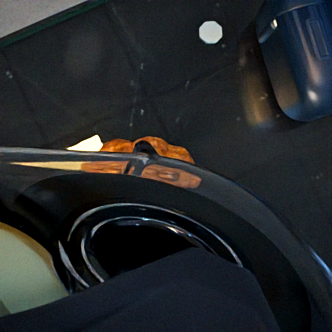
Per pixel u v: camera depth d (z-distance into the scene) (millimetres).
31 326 56
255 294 93
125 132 291
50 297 94
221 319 83
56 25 292
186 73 295
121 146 261
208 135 294
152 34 295
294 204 295
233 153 294
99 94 291
